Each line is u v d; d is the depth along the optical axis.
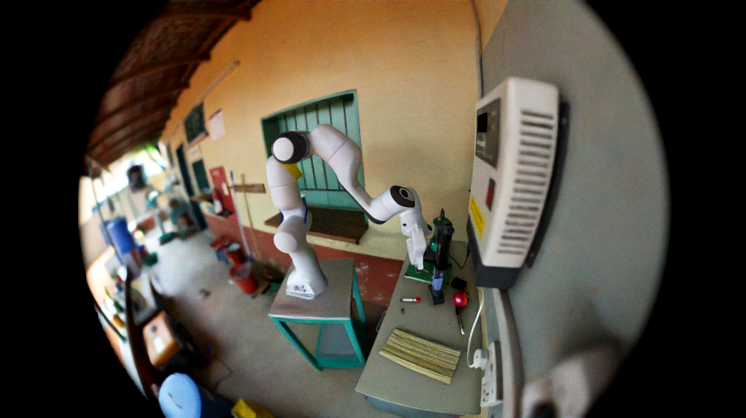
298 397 0.743
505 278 0.315
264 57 0.904
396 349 0.464
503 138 0.235
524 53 0.222
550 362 0.121
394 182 1.006
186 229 2.790
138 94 0.619
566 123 0.155
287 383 0.827
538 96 0.170
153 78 0.674
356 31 0.690
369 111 0.880
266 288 1.718
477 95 0.665
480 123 0.371
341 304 0.698
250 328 1.222
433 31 0.586
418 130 0.841
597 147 0.105
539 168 0.213
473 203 0.472
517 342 0.225
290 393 0.760
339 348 0.947
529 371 0.155
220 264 2.066
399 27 0.623
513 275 0.305
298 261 0.673
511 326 0.261
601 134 0.094
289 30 0.767
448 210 0.960
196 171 2.074
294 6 0.669
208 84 1.203
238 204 1.755
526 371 0.162
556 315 0.153
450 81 0.681
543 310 0.188
